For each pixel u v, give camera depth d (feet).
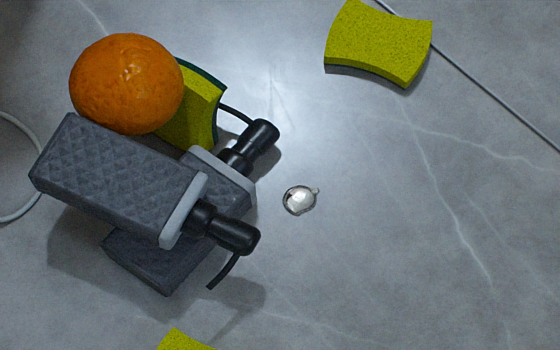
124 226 3.701
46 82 4.166
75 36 4.205
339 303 3.974
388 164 4.084
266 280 3.994
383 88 4.149
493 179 4.068
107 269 4.008
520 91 4.141
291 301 3.977
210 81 3.866
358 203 4.053
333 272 3.998
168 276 3.775
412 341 3.942
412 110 4.129
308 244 4.022
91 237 4.035
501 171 4.075
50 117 4.136
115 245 3.797
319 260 4.008
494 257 4.005
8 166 4.096
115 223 3.733
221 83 3.876
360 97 4.142
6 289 3.996
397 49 4.082
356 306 3.971
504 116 4.120
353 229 4.032
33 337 3.957
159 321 3.966
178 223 3.583
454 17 4.208
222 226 3.660
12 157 4.103
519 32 4.192
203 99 3.833
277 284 3.991
